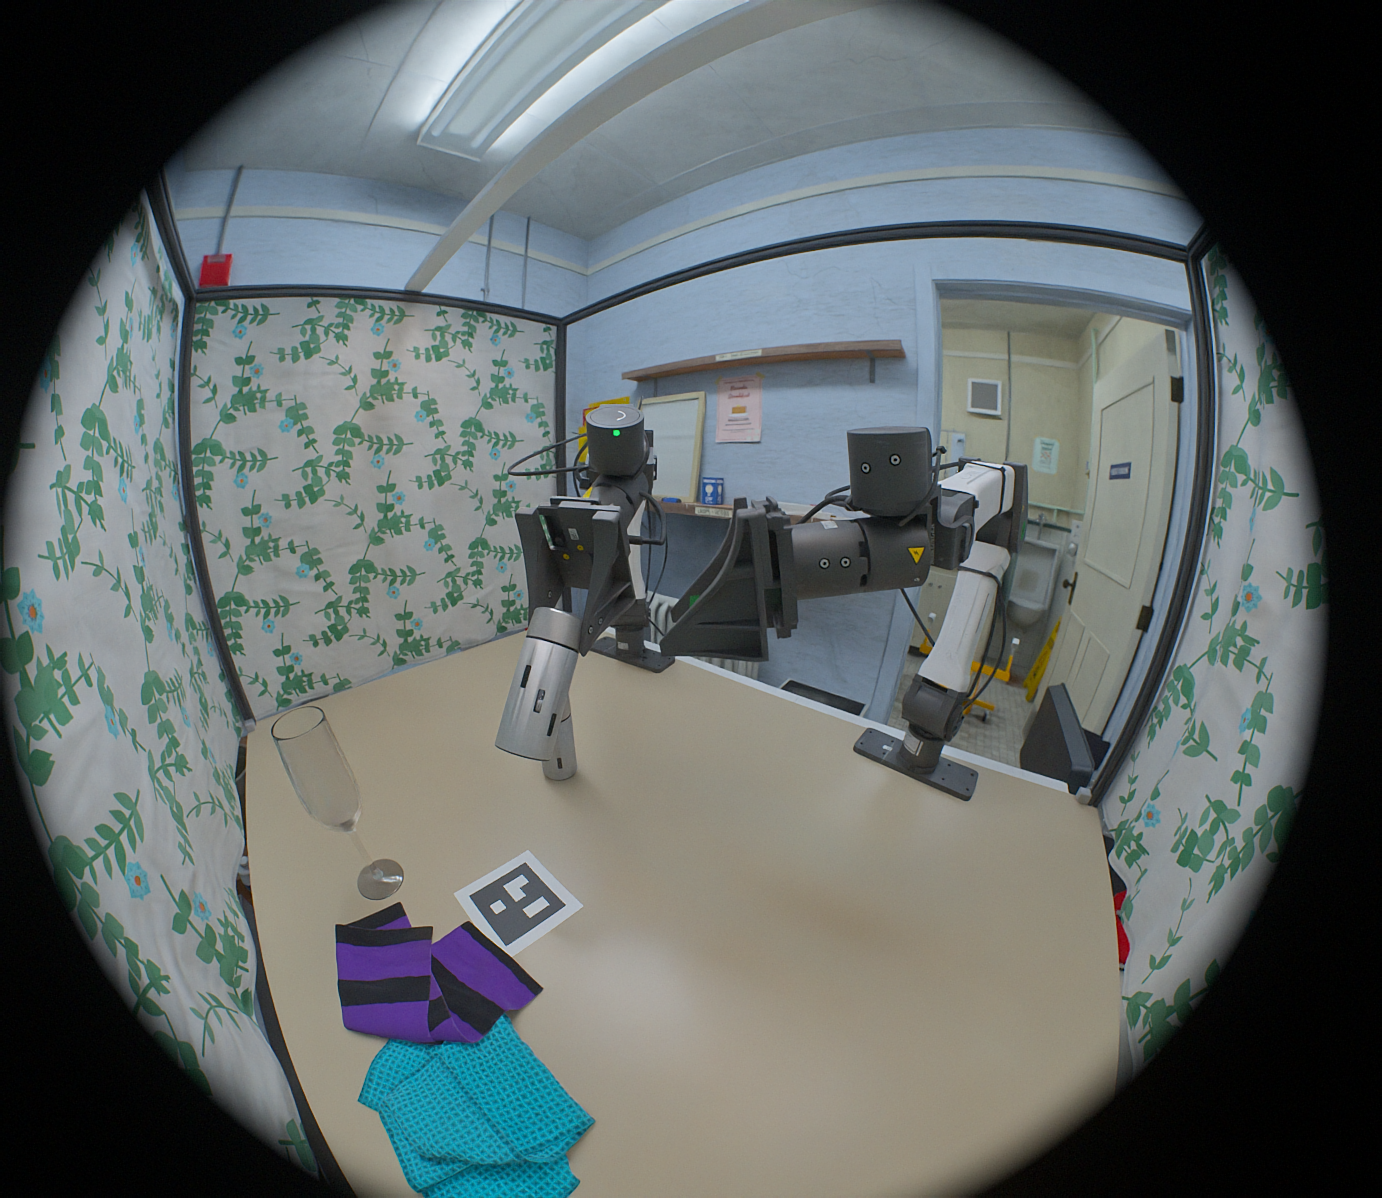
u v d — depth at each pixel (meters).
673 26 0.395
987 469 0.356
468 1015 0.200
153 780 0.169
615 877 0.370
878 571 0.257
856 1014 0.211
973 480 0.329
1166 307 0.400
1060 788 0.408
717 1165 0.108
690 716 0.667
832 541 0.262
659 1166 0.108
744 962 0.276
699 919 0.322
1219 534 0.185
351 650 0.678
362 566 0.678
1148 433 0.719
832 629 1.513
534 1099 0.144
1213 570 0.197
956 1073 0.134
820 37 0.368
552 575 0.382
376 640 0.729
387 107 0.510
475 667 0.809
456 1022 0.192
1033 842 0.335
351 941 0.236
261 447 0.468
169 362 0.266
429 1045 0.170
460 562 0.846
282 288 0.376
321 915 0.255
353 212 0.871
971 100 0.407
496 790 0.481
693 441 1.675
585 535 0.351
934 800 0.443
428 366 0.667
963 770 0.476
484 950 0.270
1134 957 0.134
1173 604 0.260
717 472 1.681
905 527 0.253
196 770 0.252
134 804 0.122
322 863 0.314
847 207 0.961
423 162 0.859
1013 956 0.214
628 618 0.805
